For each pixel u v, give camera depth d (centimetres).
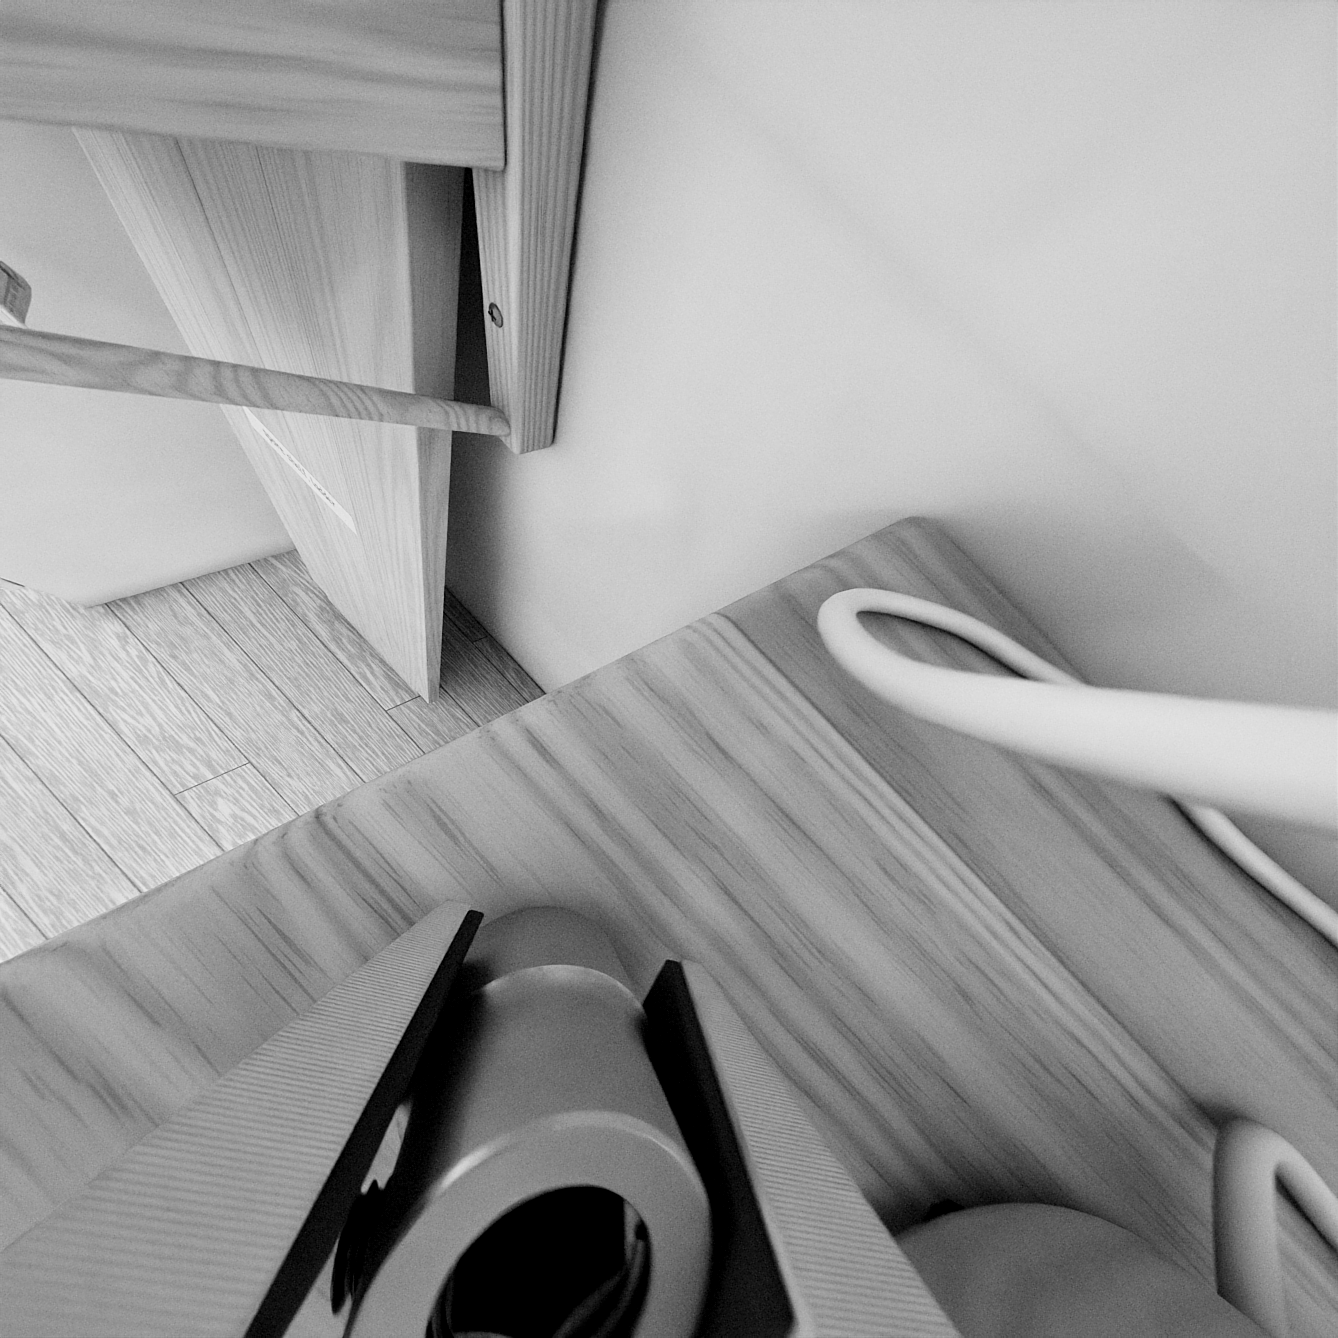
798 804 7.9
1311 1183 7.8
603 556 27.7
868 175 8.4
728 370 13.2
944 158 7.7
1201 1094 8.4
